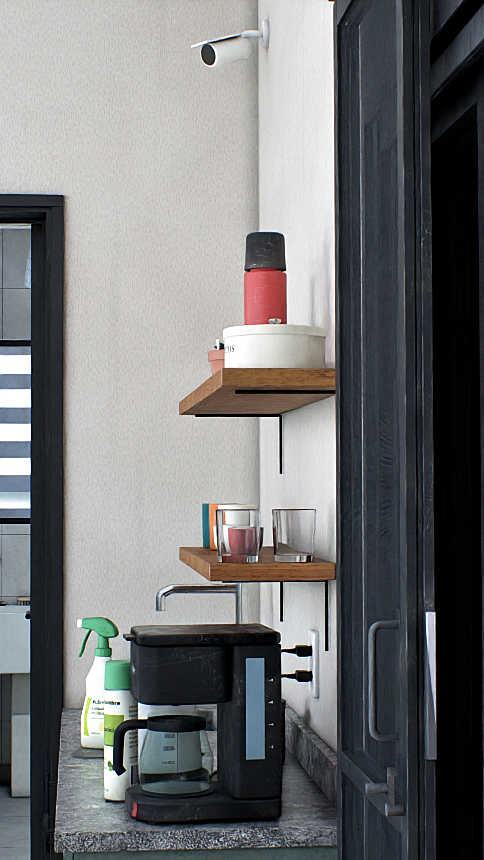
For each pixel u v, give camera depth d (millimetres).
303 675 2994
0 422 13393
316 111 3014
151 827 2503
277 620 3589
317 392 2617
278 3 3581
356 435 2463
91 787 2838
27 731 7388
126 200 3935
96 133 3934
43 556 3980
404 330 1974
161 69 3956
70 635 3881
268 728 2548
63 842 2462
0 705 7745
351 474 2384
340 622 2450
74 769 3019
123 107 3943
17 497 7837
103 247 3925
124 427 3914
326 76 2894
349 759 2365
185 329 3938
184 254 3945
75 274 3915
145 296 3931
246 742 2540
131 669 2646
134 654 2601
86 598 3888
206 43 3714
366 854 2255
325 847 2513
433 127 2271
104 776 2724
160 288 3936
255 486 3941
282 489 3506
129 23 3953
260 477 3922
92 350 3913
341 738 2443
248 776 2539
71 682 3877
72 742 3338
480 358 2007
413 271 1977
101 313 3918
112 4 3950
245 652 2546
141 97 3949
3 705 7746
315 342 2605
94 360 3912
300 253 3228
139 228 3936
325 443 2903
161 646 2662
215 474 3932
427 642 1949
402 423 1983
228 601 3924
